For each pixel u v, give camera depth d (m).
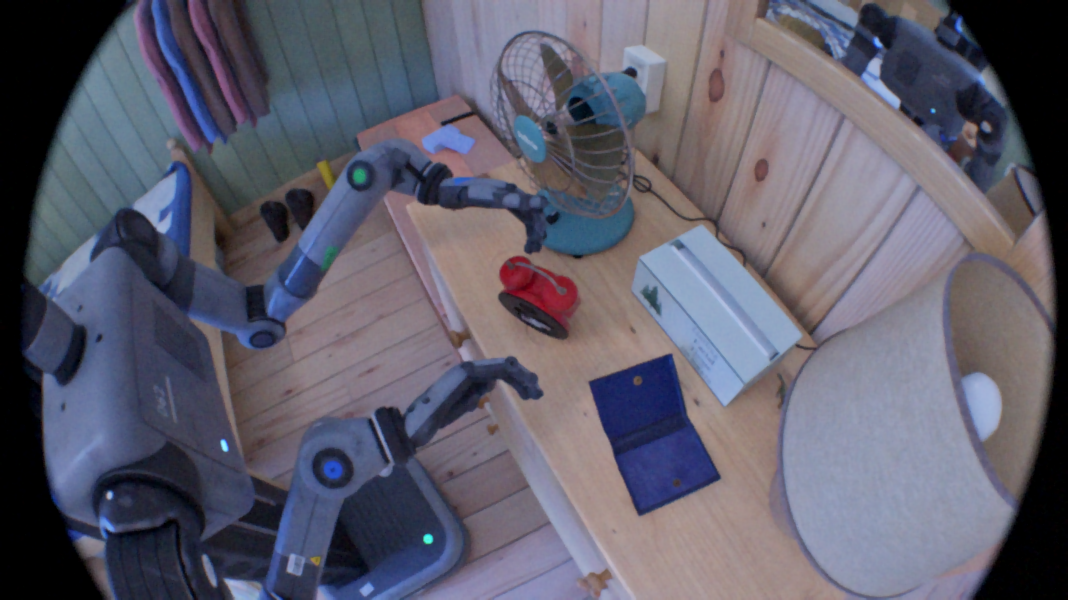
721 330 0.572
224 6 0.903
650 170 0.846
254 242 2.004
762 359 0.548
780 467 0.358
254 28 1.376
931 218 0.383
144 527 0.234
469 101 1.777
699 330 0.579
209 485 0.350
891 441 0.239
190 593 0.224
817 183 0.540
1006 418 0.275
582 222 0.730
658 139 0.836
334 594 1.013
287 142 1.924
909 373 0.235
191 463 0.322
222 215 1.907
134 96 1.207
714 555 0.503
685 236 0.652
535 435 0.598
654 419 0.593
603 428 0.585
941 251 0.385
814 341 0.680
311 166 2.114
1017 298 0.238
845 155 0.471
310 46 1.608
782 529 0.496
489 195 0.598
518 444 0.927
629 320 0.681
